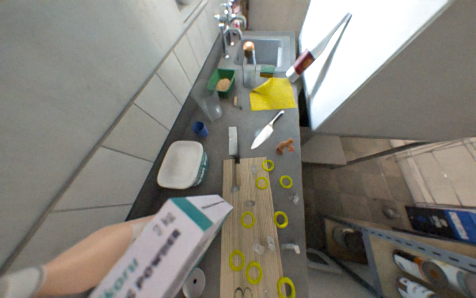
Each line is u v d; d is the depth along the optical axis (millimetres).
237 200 388
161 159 407
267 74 637
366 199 1167
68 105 204
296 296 290
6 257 167
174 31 410
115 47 257
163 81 382
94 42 225
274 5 1314
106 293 128
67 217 213
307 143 1214
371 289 597
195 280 309
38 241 186
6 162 159
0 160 155
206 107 580
